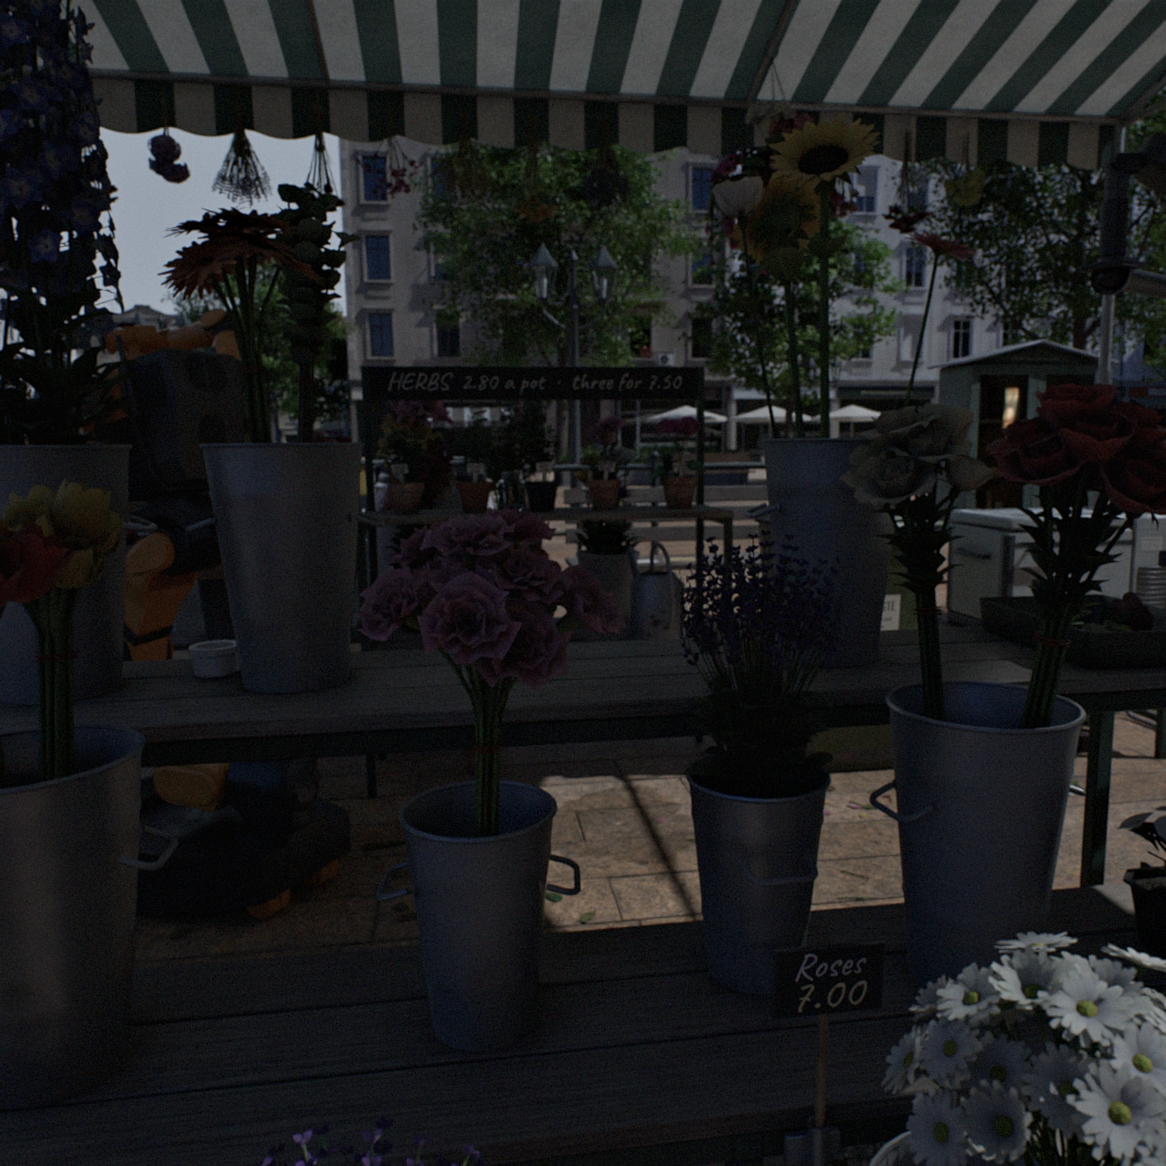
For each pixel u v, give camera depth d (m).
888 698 0.894
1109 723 1.374
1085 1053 0.430
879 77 3.157
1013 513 3.086
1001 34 2.971
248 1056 0.796
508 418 3.259
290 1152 0.686
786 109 2.871
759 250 1.252
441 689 1.029
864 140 0.948
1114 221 1.253
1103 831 1.397
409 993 0.885
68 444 0.961
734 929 0.869
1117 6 2.880
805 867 0.862
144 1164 0.676
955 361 5.327
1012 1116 0.429
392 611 0.633
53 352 0.970
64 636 0.811
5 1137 0.704
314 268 1.105
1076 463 0.717
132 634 2.255
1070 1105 0.418
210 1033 0.827
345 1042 0.813
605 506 2.960
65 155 0.929
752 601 0.803
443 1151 0.689
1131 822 0.971
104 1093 0.752
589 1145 0.707
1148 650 1.087
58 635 0.803
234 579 1.003
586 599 0.657
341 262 1.124
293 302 1.117
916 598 0.941
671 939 0.977
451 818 0.873
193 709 0.959
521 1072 0.771
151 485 2.118
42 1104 0.737
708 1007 0.858
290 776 2.136
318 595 1.010
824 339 1.024
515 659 0.635
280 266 0.931
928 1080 0.757
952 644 1.231
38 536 0.686
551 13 2.782
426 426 3.221
